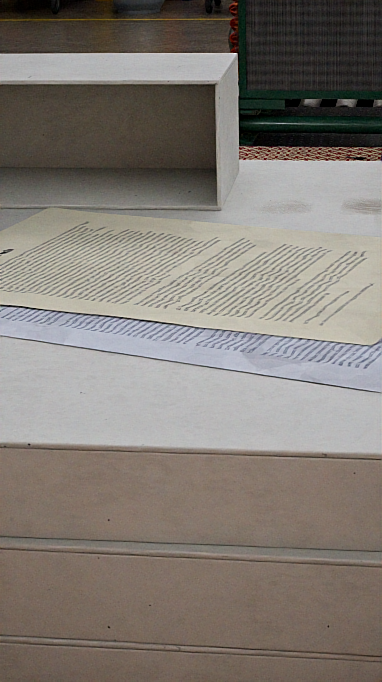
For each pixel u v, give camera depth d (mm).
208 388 747
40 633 710
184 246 985
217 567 686
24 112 1193
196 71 1083
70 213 1074
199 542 692
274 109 4200
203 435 691
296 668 696
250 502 683
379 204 1082
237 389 745
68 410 723
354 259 948
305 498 679
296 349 791
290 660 695
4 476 694
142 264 947
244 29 4144
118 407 726
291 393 738
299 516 682
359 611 683
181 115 1179
